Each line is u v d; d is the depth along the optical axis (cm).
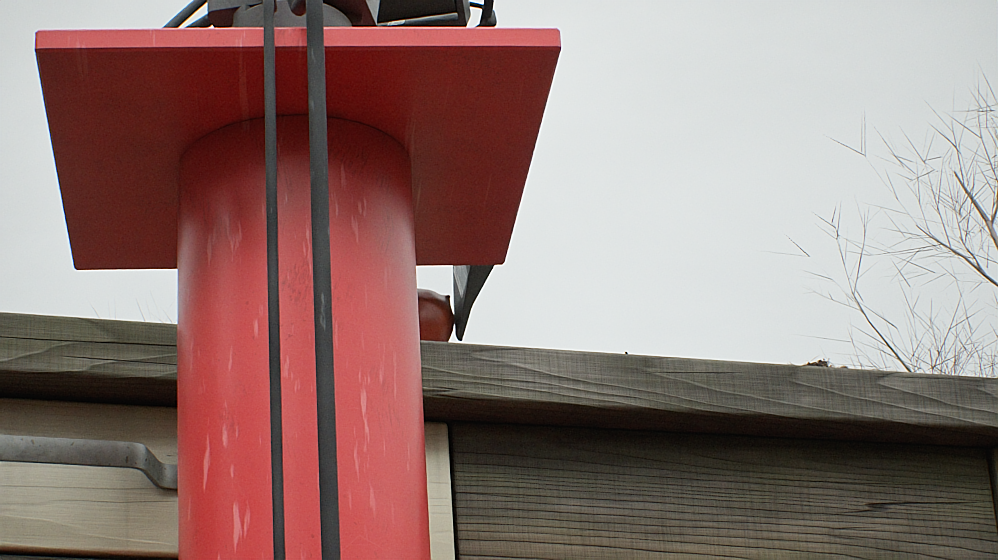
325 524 80.6
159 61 93.1
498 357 124.8
